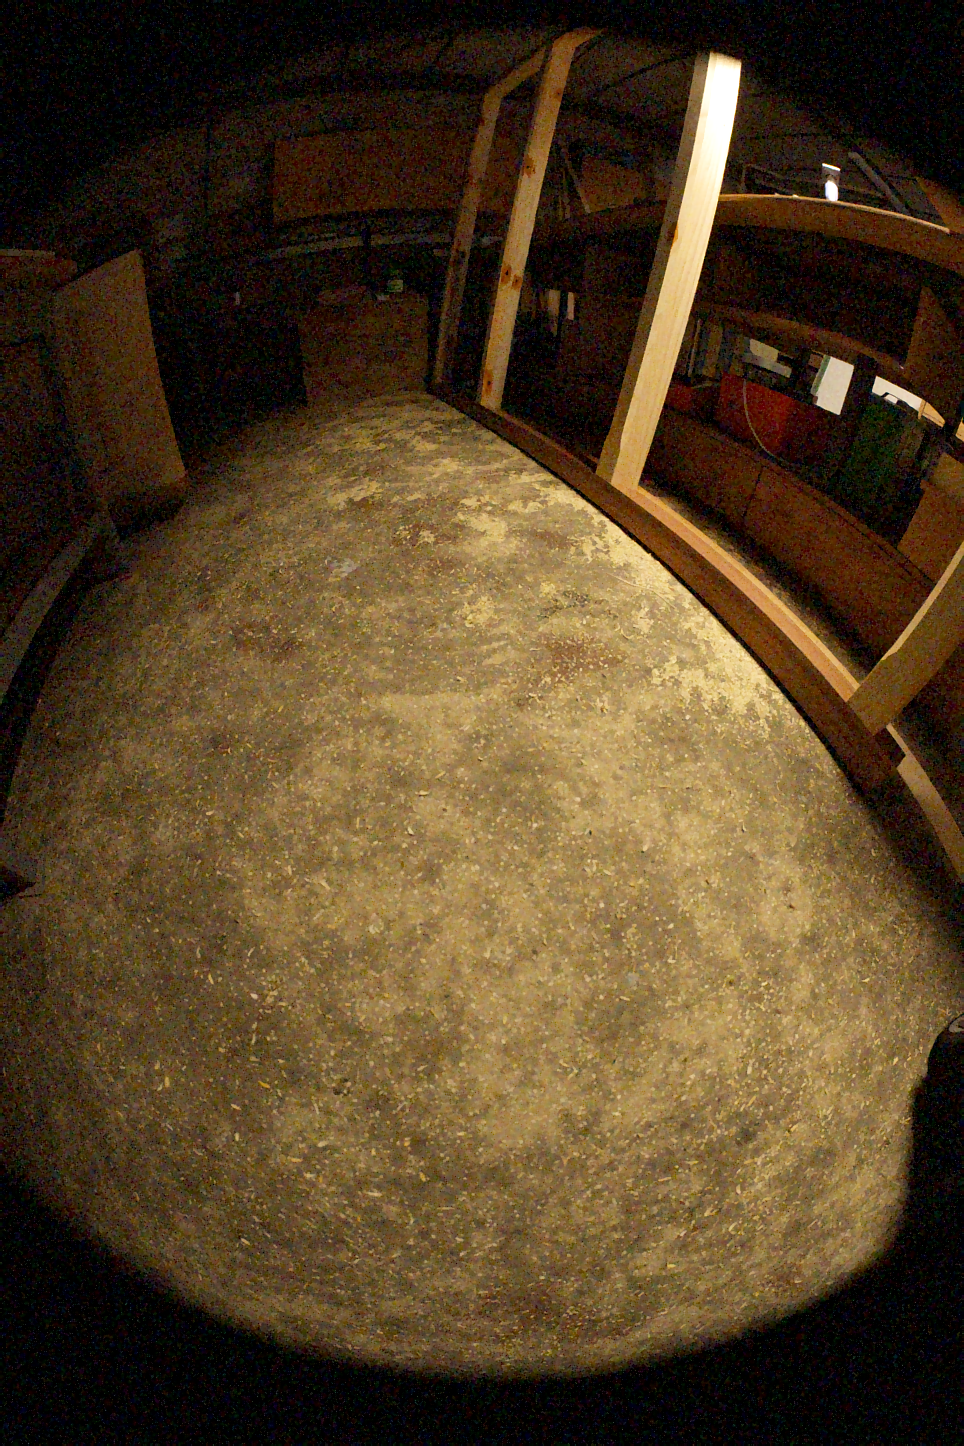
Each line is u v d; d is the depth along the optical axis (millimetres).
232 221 1201
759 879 404
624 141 1165
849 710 478
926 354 315
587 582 745
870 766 450
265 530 867
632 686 586
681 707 565
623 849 434
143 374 614
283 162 832
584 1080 277
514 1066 287
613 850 433
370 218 1642
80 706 513
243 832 420
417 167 1214
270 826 429
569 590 725
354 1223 155
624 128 1006
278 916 365
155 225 847
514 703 558
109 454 724
